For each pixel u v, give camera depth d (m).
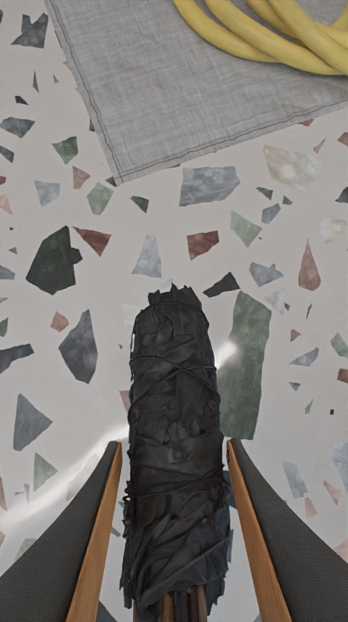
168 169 0.305
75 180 0.301
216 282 0.291
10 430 0.267
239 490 0.118
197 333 0.158
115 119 0.310
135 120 0.311
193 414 0.139
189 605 0.116
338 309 0.290
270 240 0.298
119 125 0.309
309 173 0.309
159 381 0.144
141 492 0.128
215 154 0.309
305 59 0.304
